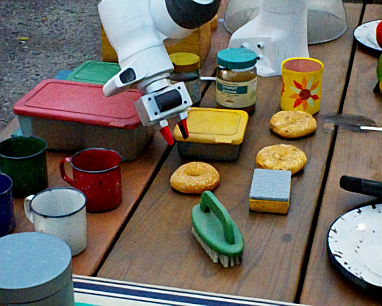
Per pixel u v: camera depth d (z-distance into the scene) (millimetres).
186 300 1209
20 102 1615
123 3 1476
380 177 1531
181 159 1596
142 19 1481
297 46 1958
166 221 1400
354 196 1471
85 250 1325
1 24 5111
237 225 1389
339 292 1226
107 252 1335
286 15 1919
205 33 2026
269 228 1380
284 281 1251
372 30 2204
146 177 1534
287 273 1269
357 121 1741
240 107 1753
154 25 1508
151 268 1281
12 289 1025
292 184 1509
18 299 1032
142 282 1250
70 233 1286
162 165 1577
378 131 1700
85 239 1321
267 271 1273
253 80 1743
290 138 1668
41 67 4489
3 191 1395
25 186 1459
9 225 1361
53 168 1566
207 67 2013
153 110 1476
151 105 1477
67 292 1080
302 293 1226
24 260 1077
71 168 1566
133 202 1457
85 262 1296
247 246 1334
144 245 1337
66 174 1545
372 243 1318
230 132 1575
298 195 1475
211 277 1260
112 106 1596
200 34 1960
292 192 1484
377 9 2404
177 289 1232
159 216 1414
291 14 1920
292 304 1199
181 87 1510
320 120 1747
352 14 2365
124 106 1596
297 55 1965
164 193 1483
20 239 1120
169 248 1329
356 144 1649
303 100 1740
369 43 2107
